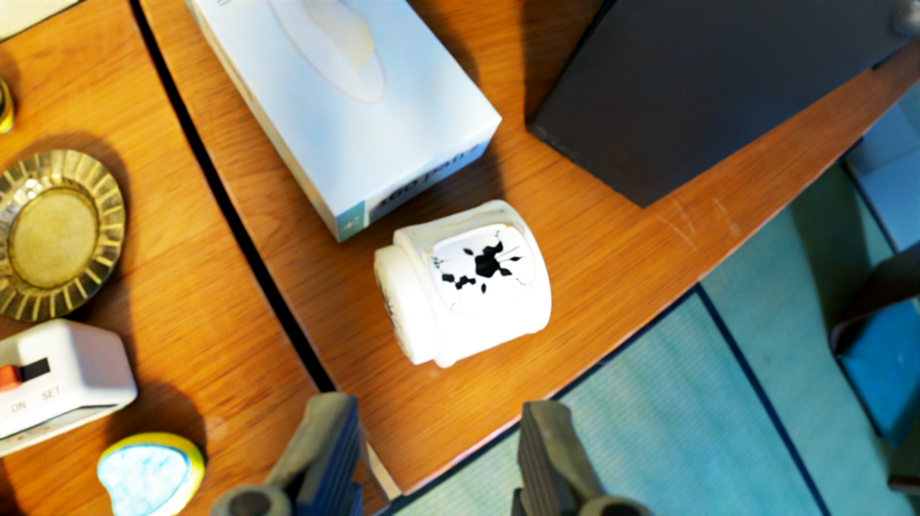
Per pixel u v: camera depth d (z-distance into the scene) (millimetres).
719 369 1190
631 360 1145
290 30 284
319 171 265
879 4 155
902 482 1173
